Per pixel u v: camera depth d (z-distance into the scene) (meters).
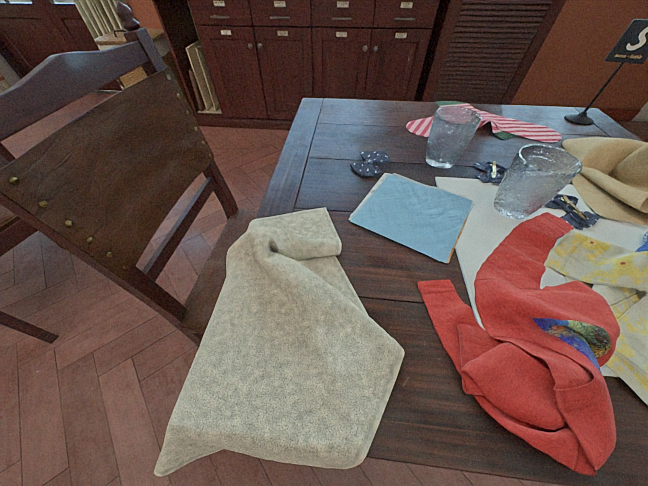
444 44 1.675
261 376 0.288
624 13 1.807
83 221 0.414
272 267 0.336
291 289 0.327
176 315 0.620
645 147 0.443
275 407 0.269
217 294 0.685
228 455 0.834
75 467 0.817
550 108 0.743
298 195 0.499
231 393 0.277
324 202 0.484
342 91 1.961
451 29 1.614
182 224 0.648
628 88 2.140
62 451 0.843
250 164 1.917
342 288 0.360
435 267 0.387
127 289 0.519
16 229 0.910
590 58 2.017
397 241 0.415
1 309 1.172
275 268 0.336
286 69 1.888
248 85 2.002
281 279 0.333
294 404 0.271
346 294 0.354
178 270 1.304
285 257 0.360
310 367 0.290
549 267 0.377
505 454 0.246
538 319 0.300
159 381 0.975
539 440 0.234
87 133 0.429
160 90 0.566
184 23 1.985
